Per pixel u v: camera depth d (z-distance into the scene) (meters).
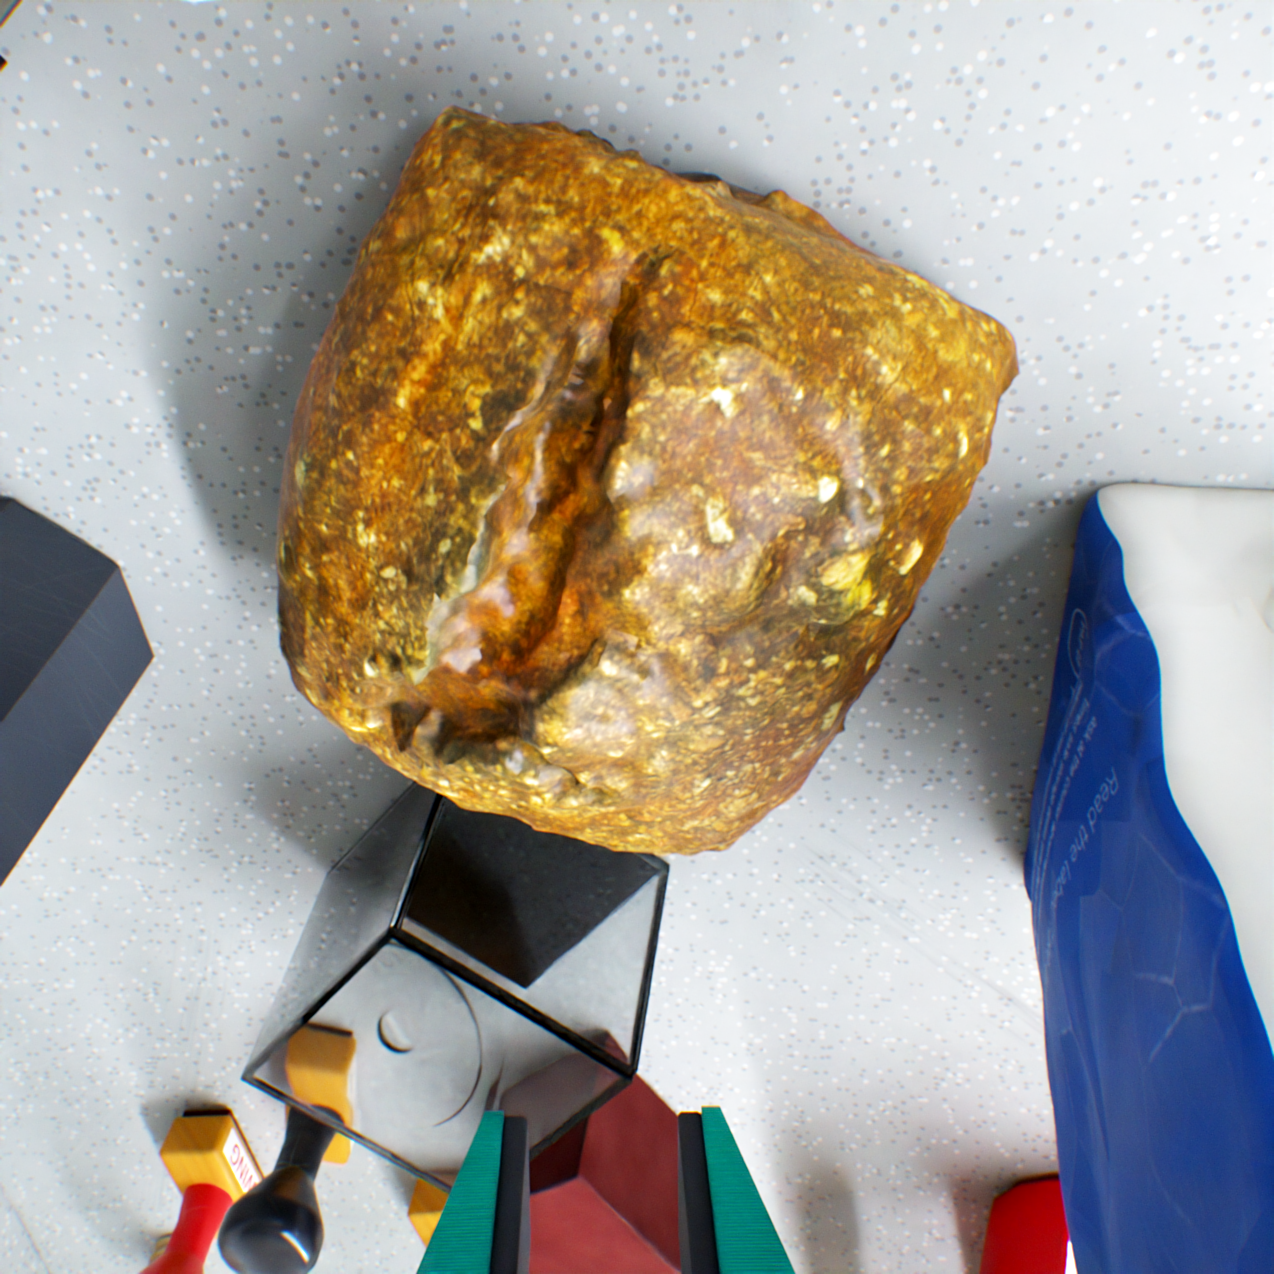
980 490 0.373
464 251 0.296
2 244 0.372
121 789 0.474
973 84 0.320
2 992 0.539
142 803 0.477
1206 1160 0.249
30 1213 0.615
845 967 0.476
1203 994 0.256
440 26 0.328
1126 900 0.303
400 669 0.320
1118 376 0.352
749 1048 0.504
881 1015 0.486
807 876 0.456
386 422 0.304
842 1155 0.529
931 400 0.306
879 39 0.317
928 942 0.464
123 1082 0.560
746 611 0.305
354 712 0.355
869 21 0.315
